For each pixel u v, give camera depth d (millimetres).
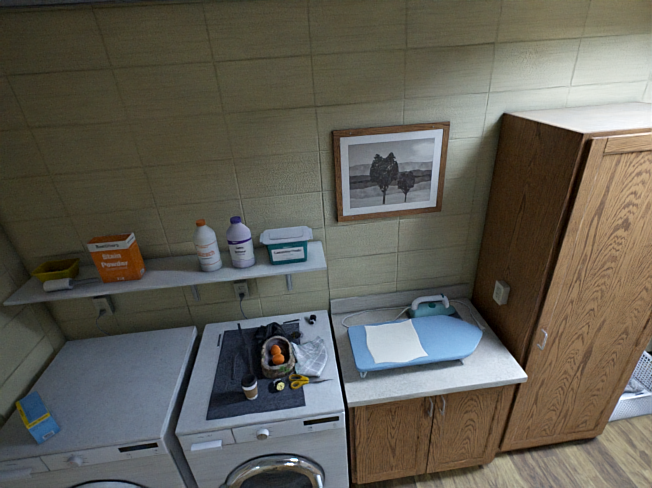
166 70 1448
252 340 1823
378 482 2086
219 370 1662
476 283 2143
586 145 1263
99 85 1445
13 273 1702
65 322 1961
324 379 1572
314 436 1518
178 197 1704
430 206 1870
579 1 1509
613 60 1642
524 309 1693
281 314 2113
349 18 1438
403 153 1716
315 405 1472
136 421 1454
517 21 1517
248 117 1571
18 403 1427
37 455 1366
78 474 1451
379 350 1721
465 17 1486
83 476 1461
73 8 1319
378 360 1666
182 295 1968
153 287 1613
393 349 1722
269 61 1477
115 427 1435
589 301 1619
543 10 1508
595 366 1851
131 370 1699
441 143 1715
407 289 2137
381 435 1798
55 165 1570
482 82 1619
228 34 1415
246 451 1511
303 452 1562
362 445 1805
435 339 1766
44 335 1857
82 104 1470
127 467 1467
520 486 2024
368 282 2077
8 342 1633
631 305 1665
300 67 1501
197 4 1357
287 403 1483
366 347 1745
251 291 2010
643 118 1397
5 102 1434
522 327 1724
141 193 1674
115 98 1474
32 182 1592
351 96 1580
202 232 1603
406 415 1745
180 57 1433
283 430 1468
